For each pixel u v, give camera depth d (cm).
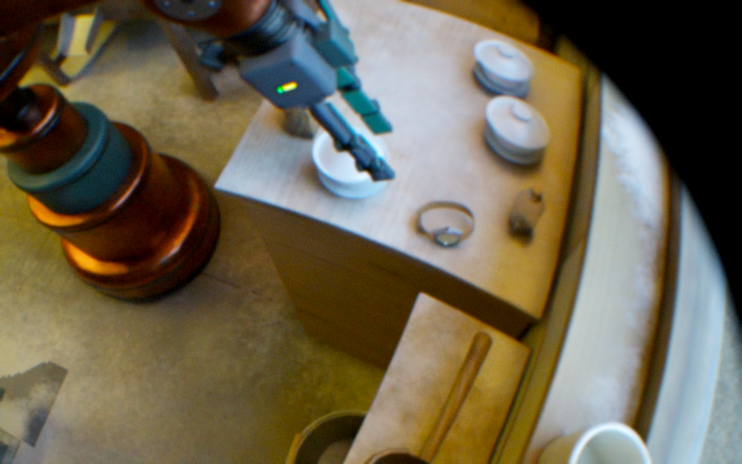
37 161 104.6
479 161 54.9
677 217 25.0
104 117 106.9
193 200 143.4
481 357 51.0
